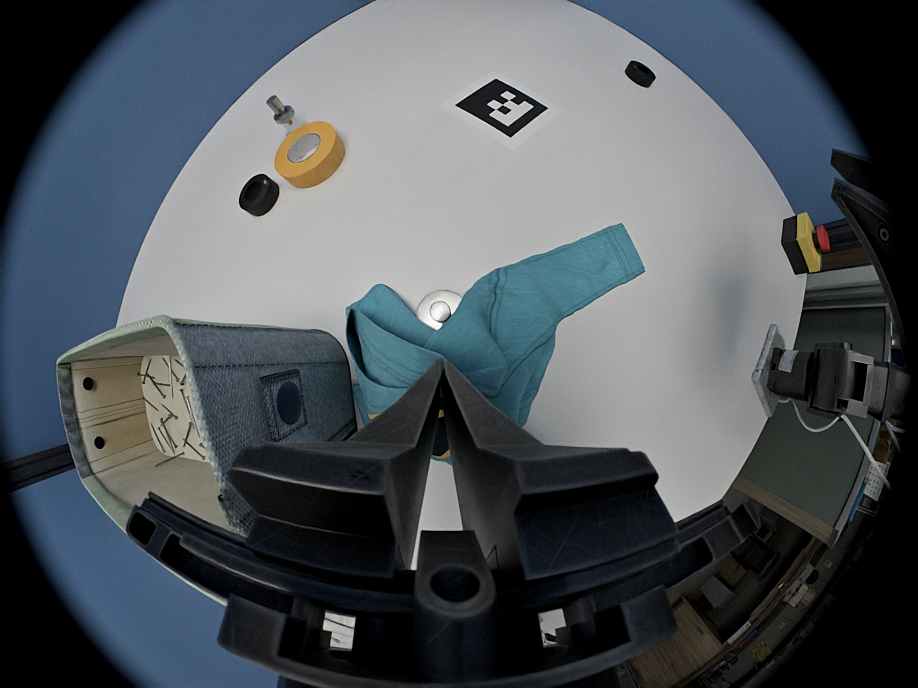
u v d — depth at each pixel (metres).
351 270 0.197
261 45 0.144
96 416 0.128
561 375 0.194
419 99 0.186
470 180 0.189
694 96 0.164
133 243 0.192
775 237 0.170
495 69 0.181
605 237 0.185
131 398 0.193
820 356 0.090
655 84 0.169
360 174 0.193
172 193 0.202
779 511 0.421
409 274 0.195
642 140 0.178
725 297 0.182
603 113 0.179
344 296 0.198
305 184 0.188
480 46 0.179
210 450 0.058
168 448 0.216
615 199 0.184
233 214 0.199
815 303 0.500
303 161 0.172
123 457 0.156
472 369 0.141
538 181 0.187
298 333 0.147
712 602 0.753
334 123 0.191
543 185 0.187
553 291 0.189
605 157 0.182
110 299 0.189
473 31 0.177
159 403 0.213
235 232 0.200
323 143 0.170
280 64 0.188
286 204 0.196
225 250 0.201
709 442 0.190
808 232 0.114
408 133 0.189
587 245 0.186
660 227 0.183
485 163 0.188
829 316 0.411
